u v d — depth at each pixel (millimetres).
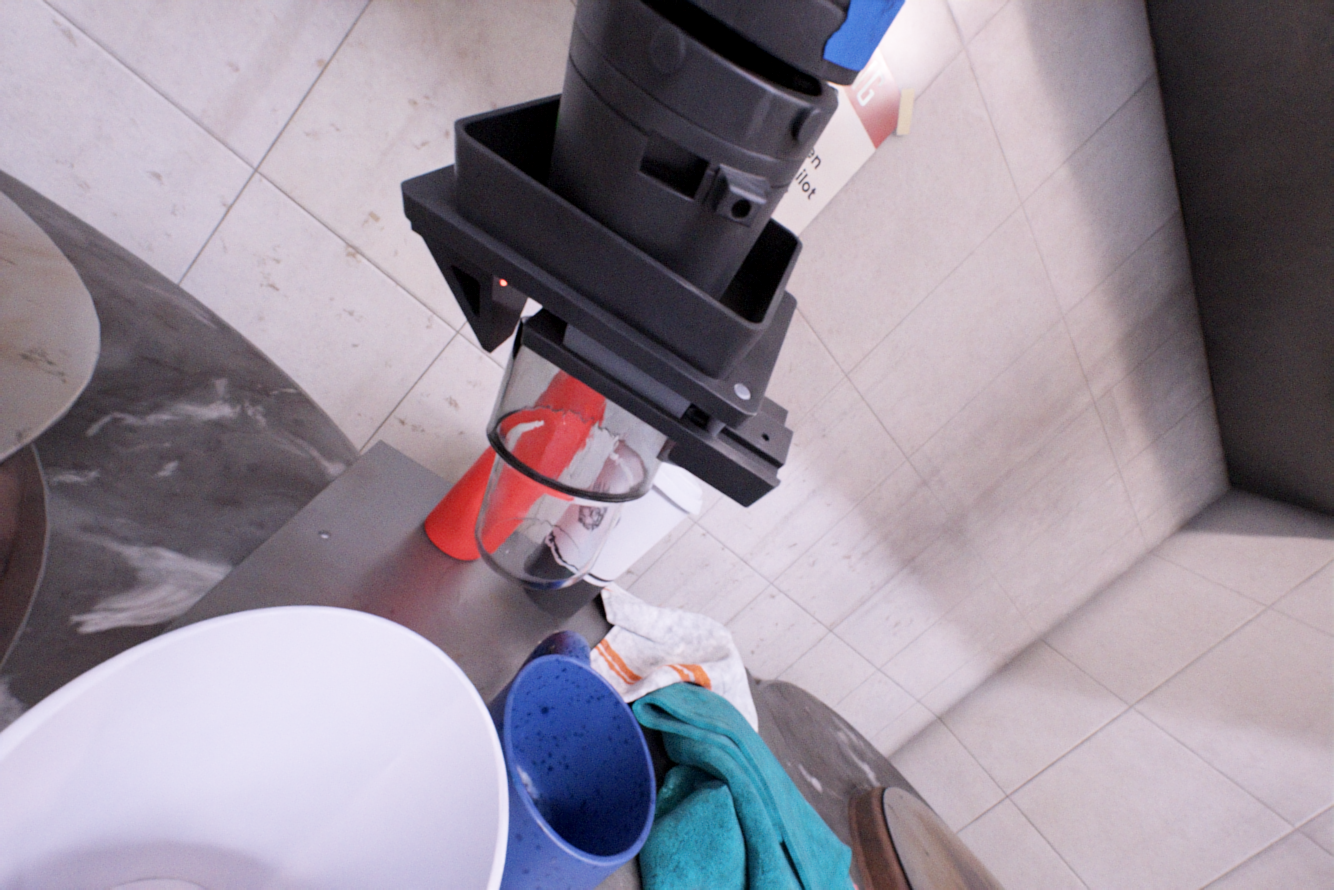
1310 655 698
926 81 446
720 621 703
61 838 92
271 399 316
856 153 454
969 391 625
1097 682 849
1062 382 658
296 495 267
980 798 867
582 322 105
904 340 566
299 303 403
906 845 449
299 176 367
